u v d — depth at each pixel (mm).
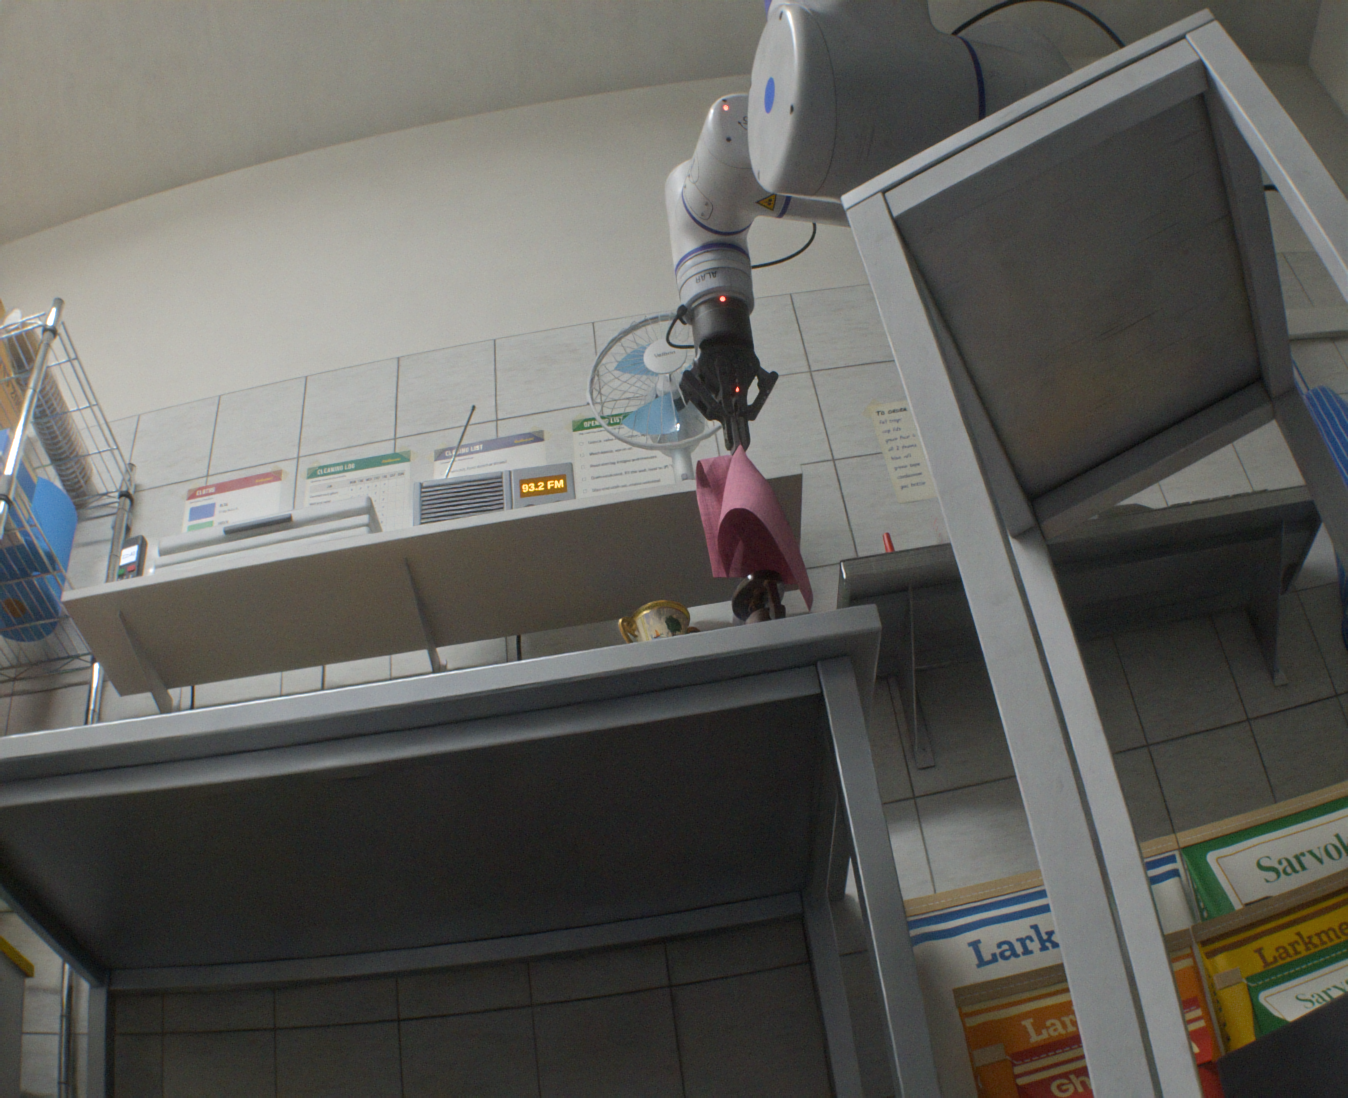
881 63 954
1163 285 942
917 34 983
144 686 1875
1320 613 1912
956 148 822
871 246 821
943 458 714
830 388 2231
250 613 1785
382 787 1285
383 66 2640
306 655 1881
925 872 1711
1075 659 1027
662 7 2657
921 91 963
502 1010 1622
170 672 1859
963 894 1566
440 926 1562
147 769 1188
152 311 2482
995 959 1472
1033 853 1715
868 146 971
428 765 1208
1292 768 1755
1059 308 948
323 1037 1598
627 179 2607
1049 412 1039
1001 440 1057
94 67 2430
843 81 945
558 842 1429
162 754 1183
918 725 1837
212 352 2386
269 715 1177
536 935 1609
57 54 2370
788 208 1444
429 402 2259
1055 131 784
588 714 1211
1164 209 881
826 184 1000
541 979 1646
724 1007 1616
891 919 1073
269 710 1180
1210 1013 1271
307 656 1884
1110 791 957
